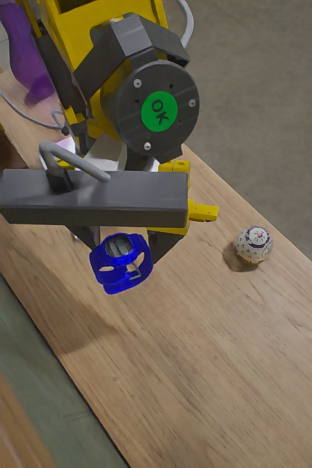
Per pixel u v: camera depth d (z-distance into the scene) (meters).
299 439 0.568
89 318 0.665
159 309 0.663
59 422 0.439
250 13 2.171
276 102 1.899
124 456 0.576
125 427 0.592
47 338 0.657
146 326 0.652
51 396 0.480
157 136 0.254
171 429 0.586
